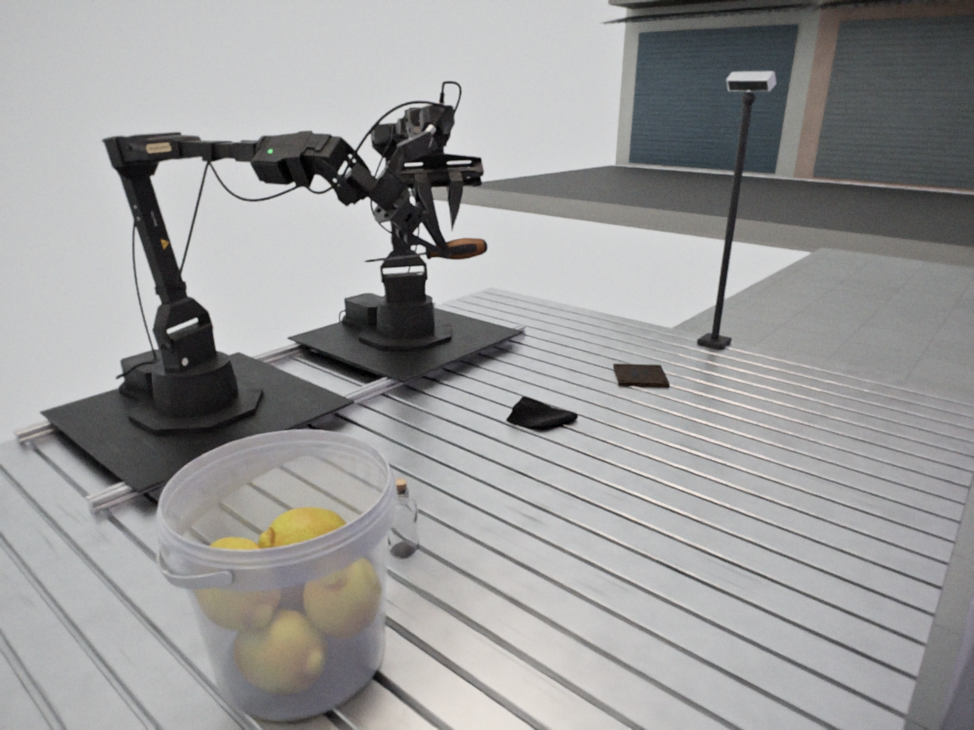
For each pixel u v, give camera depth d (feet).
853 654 2.203
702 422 3.804
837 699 2.035
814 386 4.278
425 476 3.237
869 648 2.227
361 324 5.034
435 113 3.090
